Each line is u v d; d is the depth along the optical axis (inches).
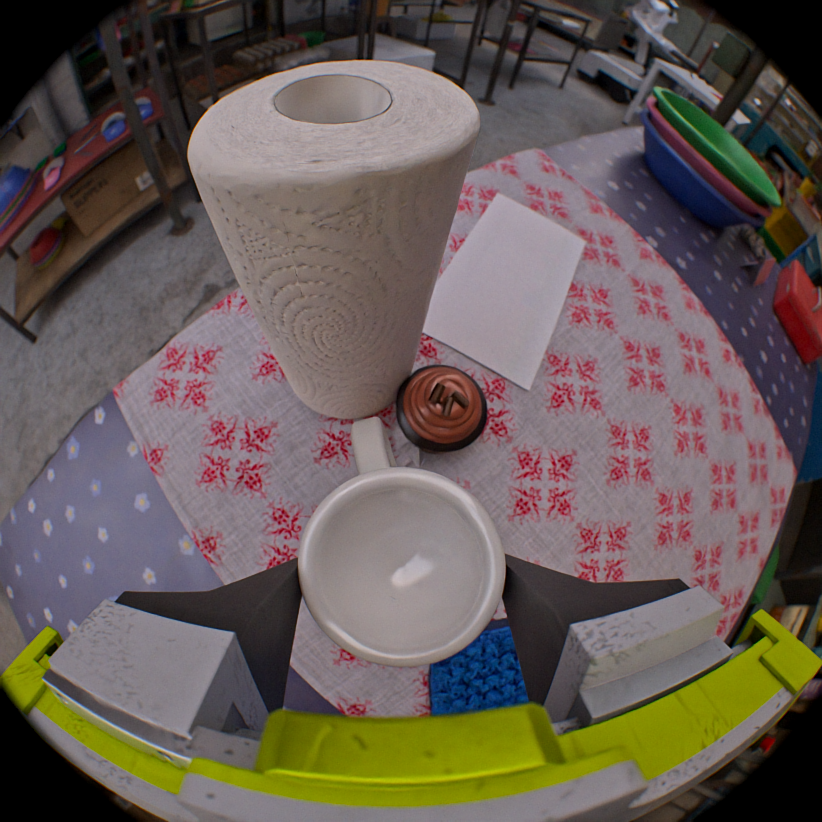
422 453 11.30
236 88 46.01
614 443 12.18
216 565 9.69
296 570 4.25
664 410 13.04
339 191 3.34
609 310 14.10
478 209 14.93
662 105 13.72
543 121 68.93
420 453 11.22
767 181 14.38
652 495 11.90
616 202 16.86
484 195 15.29
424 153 3.38
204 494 10.29
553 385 12.58
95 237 39.40
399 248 4.65
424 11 104.71
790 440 13.96
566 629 2.49
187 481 10.32
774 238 48.68
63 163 27.12
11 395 35.90
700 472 12.44
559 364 12.89
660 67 52.48
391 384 9.87
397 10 102.29
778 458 13.37
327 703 8.78
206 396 11.21
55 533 8.79
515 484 11.51
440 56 78.17
